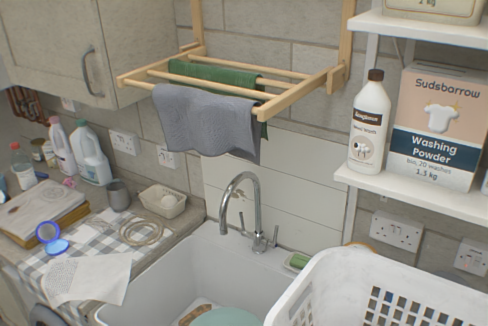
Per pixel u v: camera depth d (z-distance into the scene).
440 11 0.733
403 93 0.861
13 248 1.467
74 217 1.586
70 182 1.823
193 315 1.604
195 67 1.074
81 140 1.696
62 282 1.325
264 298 1.526
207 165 1.520
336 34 1.021
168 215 1.580
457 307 0.938
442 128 0.853
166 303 1.569
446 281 0.940
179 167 1.624
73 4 1.054
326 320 1.106
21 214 1.525
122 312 1.377
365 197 1.224
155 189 1.695
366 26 0.758
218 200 1.587
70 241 1.487
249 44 1.171
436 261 1.202
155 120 1.559
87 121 1.814
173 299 1.600
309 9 1.025
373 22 0.749
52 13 1.119
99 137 1.826
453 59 0.905
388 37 0.958
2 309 2.045
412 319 1.194
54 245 1.471
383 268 1.005
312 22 1.038
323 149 1.211
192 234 1.594
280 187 1.379
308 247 1.452
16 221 1.491
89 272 1.363
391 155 0.949
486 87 0.767
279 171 1.346
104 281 1.329
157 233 1.515
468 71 0.836
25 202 1.587
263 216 1.496
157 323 1.553
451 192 0.900
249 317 1.326
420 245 1.204
